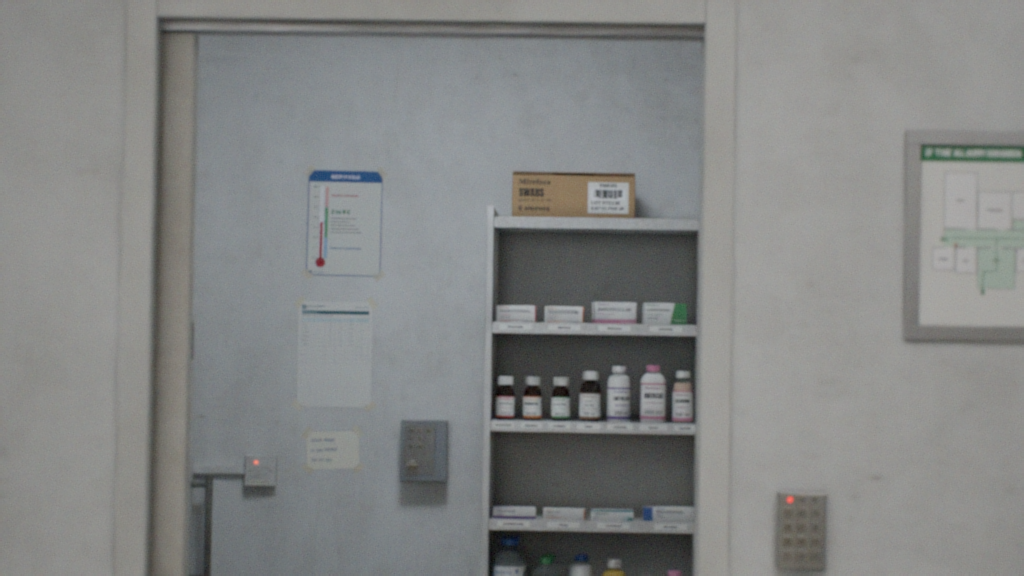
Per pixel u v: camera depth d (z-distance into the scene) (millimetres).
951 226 3491
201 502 6125
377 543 6106
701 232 3557
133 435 3515
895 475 3485
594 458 6084
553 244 6107
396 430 6114
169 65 3583
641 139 6119
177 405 3565
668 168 6114
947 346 3489
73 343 3533
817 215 3502
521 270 6107
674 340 6088
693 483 6074
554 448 6089
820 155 3505
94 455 3526
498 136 6131
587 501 6081
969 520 3479
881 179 3501
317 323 6129
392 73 6146
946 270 3489
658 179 6114
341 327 6126
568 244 6106
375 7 3525
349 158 6142
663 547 6071
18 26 3552
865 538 3484
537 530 5733
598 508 6080
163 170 3578
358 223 6135
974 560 3477
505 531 6086
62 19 3550
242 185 6149
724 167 3499
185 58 3582
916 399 3488
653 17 3511
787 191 3505
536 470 6088
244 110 6156
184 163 3577
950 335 3479
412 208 6132
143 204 3526
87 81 3546
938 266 3489
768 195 3506
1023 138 3485
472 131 6134
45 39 3550
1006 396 3484
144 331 3520
